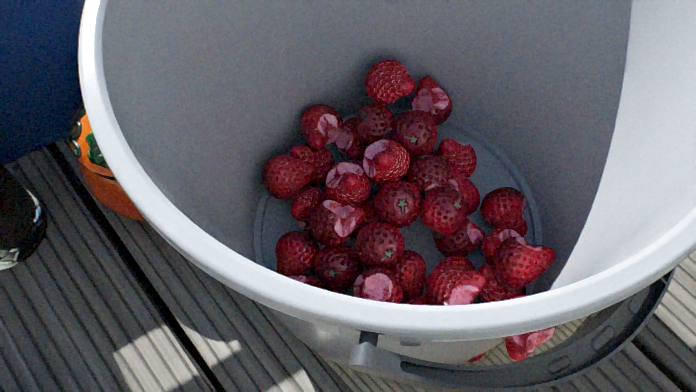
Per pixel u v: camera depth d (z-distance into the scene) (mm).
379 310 191
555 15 369
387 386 418
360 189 420
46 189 498
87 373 431
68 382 429
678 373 422
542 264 393
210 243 203
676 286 449
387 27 433
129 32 273
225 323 444
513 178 480
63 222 484
